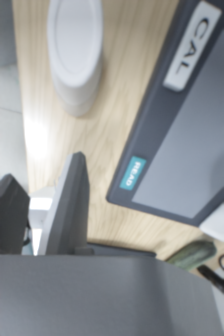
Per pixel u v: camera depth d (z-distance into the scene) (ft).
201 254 0.860
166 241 0.973
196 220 0.715
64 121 0.553
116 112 0.526
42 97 0.509
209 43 0.350
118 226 0.905
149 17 0.387
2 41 1.619
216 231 0.625
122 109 0.519
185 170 0.551
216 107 0.424
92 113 0.532
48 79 0.478
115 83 0.475
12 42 1.647
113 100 0.504
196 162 0.529
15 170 2.996
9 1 1.263
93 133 0.574
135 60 0.439
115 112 0.526
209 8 0.307
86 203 0.185
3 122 2.439
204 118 0.443
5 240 0.200
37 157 0.649
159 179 0.580
